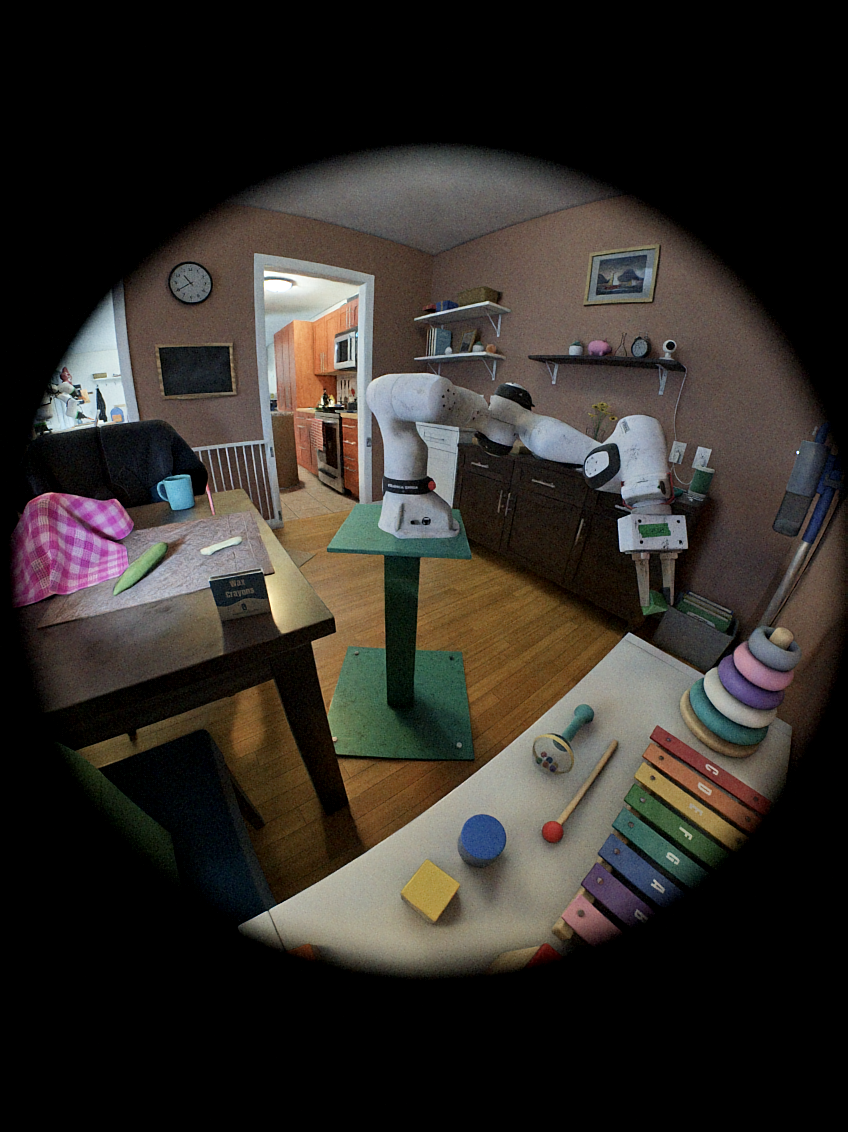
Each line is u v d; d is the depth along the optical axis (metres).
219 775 0.492
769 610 0.834
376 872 0.235
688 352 1.298
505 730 1.112
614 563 1.537
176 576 0.541
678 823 0.246
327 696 1.195
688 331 1.262
